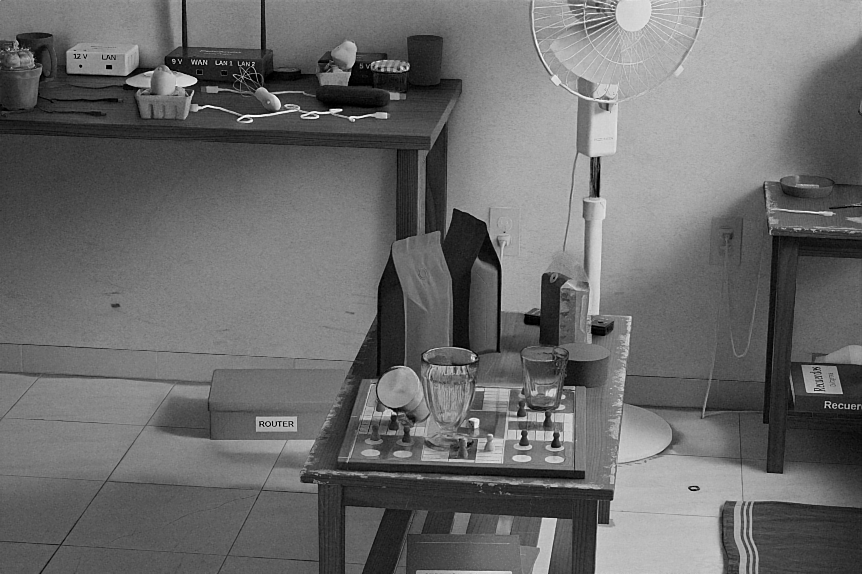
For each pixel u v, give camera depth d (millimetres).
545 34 4682
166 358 5010
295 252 4902
